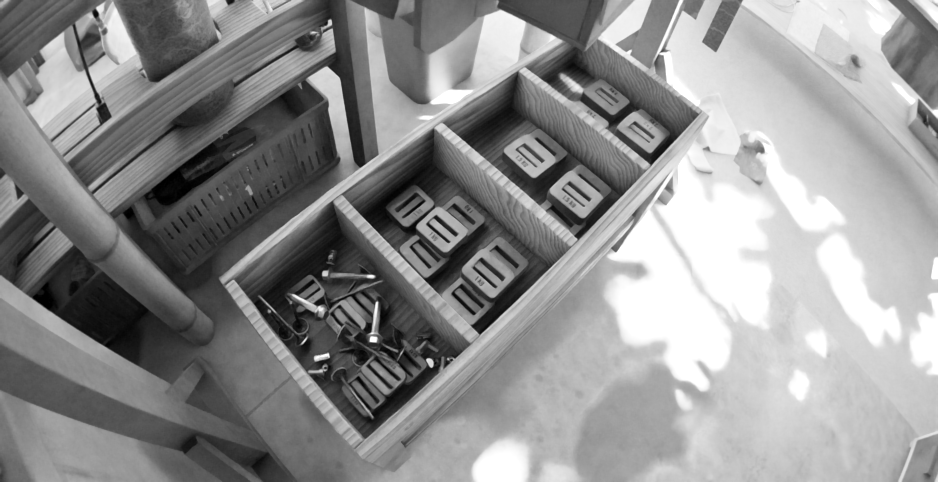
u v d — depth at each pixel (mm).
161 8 733
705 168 1642
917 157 1582
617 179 979
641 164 909
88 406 434
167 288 978
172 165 970
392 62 1596
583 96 1102
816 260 1529
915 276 1546
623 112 1111
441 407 1026
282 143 1276
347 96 1260
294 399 1183
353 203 873
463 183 955
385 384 788
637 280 1432
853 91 1705
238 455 920
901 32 2180
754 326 1389
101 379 470
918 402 1277
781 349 1357
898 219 1680
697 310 1401
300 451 1121
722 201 1603
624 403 1255
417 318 848
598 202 925
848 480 1146
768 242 1543
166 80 829
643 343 1340
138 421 541
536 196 985
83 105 1023
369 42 1804
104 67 1681
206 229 1255
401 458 996
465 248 919
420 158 948
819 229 1596
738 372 1315
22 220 685
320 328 822
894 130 1635
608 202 995
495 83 971
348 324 786
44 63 1690
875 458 1178
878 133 1933
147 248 1328
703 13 2145
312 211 802
